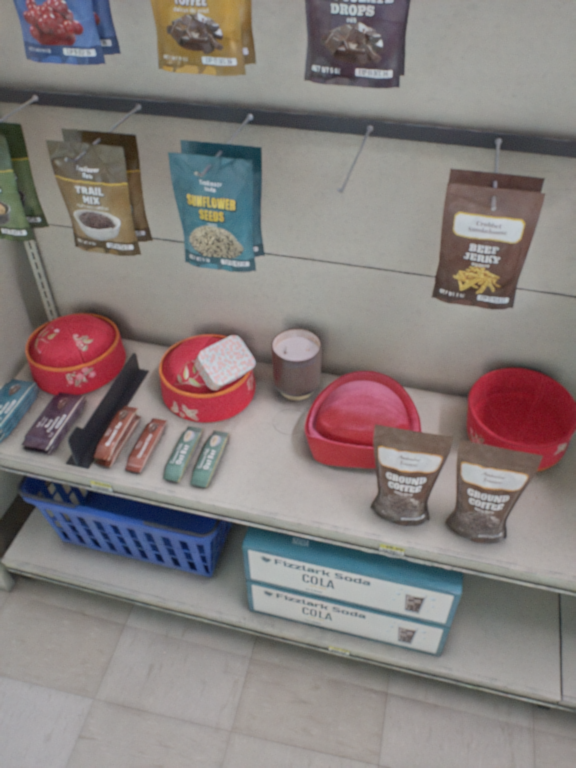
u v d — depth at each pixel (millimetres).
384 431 1032
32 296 1568
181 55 840
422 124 1031
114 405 1354
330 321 1342
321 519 1157
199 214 989
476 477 1030
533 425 1293
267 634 1398
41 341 1373
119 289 1432
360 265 1234
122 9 1029
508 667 1304
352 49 779
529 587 1429
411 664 1313
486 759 1318
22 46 1113
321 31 779
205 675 1449
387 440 1044
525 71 942
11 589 1599
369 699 1408
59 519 1417
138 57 1075
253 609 1388
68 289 1472
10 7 1072
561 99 954
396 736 1353
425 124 1030
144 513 1576
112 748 1341
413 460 1048
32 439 1272
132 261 1370
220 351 1281
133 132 1170
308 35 795
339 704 1401
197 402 1291
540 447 1136
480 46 936
